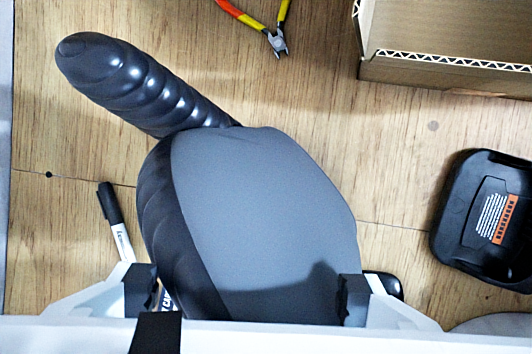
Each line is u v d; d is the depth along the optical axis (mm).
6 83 515
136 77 198
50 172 515
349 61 444
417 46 427
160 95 211
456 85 380
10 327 107
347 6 438
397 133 444
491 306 447
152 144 490
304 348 107
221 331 111
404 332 118
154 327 107
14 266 538
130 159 497
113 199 493
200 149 186
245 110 468
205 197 163
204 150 186
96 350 101
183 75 475
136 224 505
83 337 105
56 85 502
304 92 455
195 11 465
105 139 499
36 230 527
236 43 461
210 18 463
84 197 512
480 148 421
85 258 521
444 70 290
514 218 417
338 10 440
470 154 420
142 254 507
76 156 508
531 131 423
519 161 390
